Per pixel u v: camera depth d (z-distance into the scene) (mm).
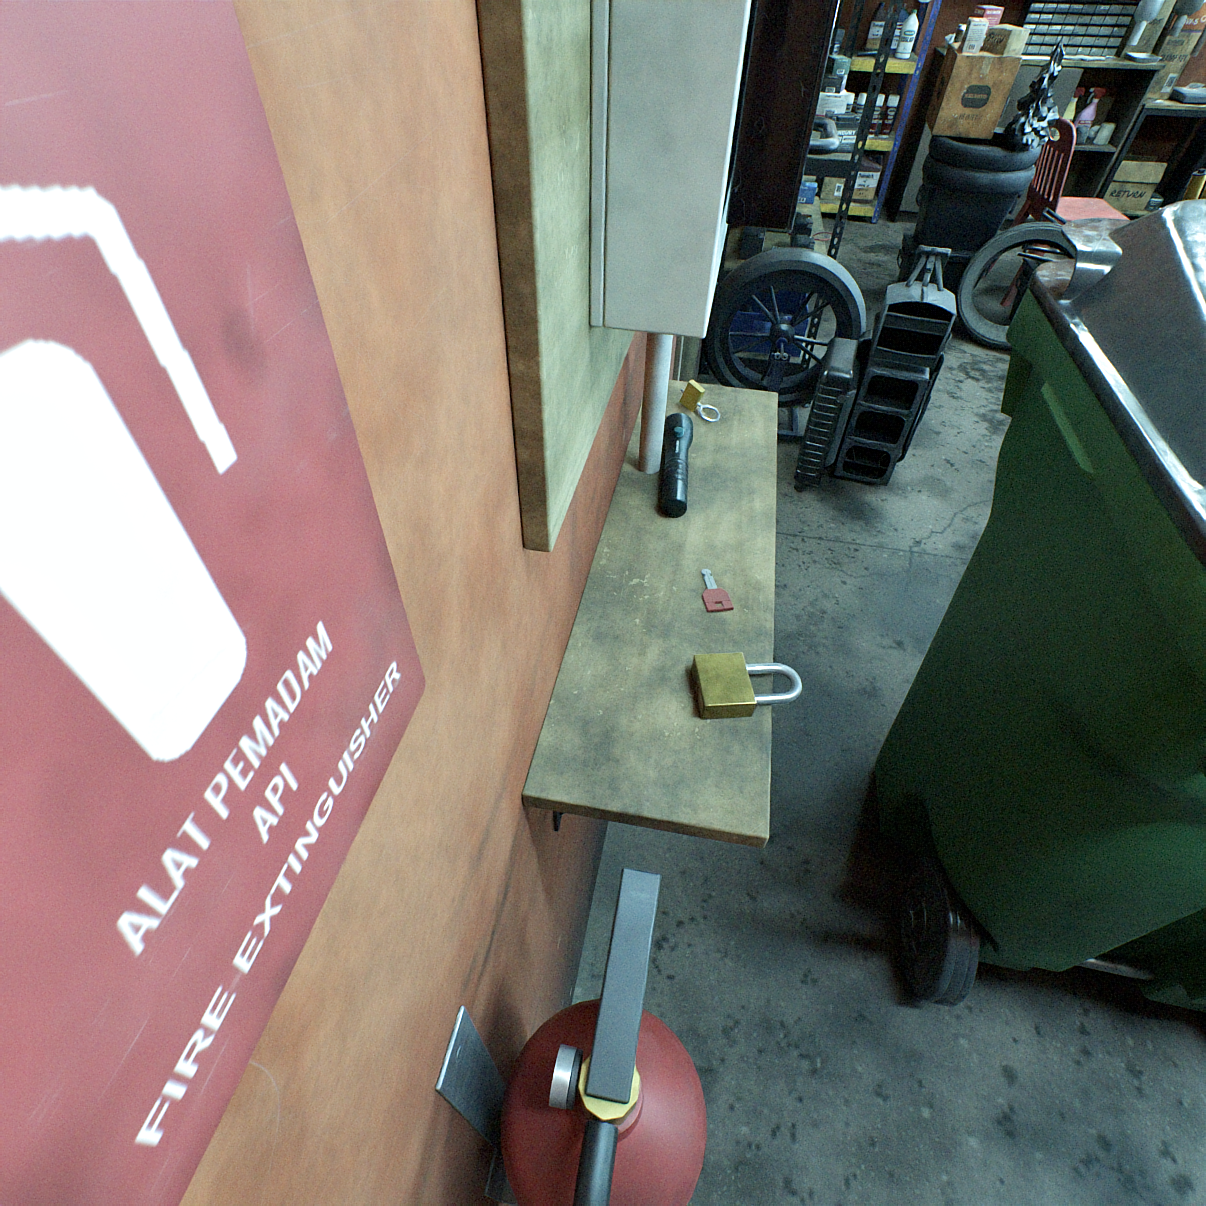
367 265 165
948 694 1173
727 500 698
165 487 112
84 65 89
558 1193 379
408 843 255
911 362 2063
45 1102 108
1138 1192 1077
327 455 159
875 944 1320
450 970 344
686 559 631
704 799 459
